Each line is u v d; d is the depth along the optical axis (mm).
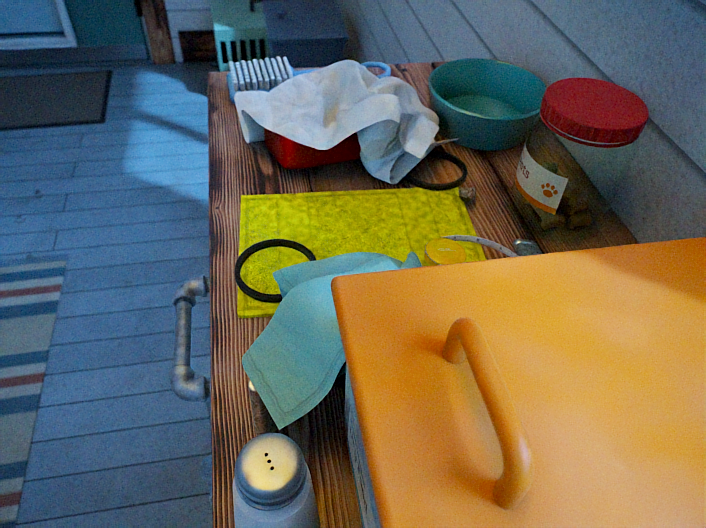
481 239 588
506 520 222
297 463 310
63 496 1177
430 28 1214
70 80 2351
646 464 241
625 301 306
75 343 1444
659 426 254
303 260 564
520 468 208
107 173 1937
